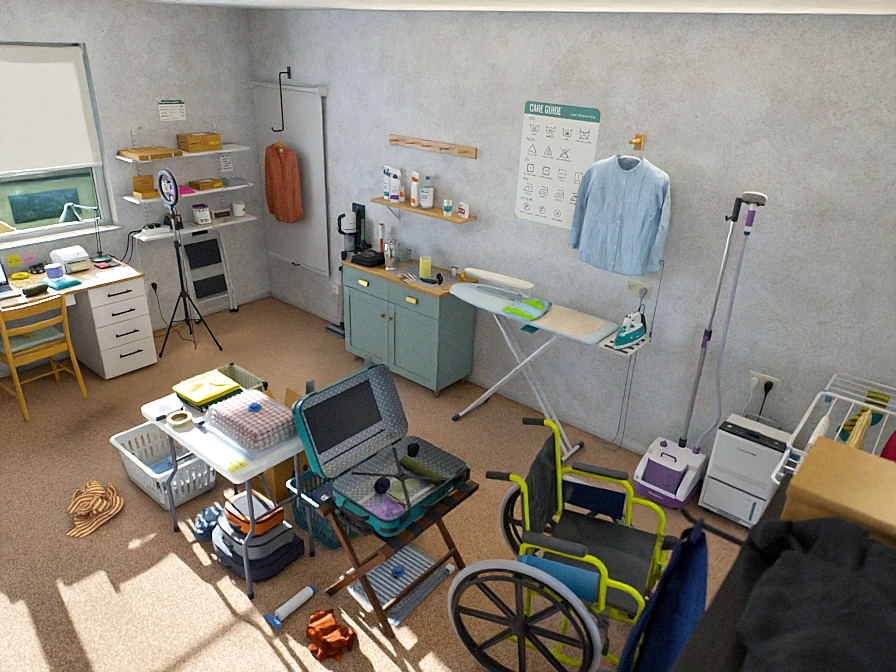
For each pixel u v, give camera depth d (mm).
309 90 4858
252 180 5663
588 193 3601
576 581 2274
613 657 2358
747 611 1012
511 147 3946
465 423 4256
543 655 2416
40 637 2645
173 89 4895
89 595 2849
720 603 1085
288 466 3439
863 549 1040
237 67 5240
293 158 5118
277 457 2647
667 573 1319
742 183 3155
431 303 4208
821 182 2937
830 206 2943
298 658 2604
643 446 3979
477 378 4716
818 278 3065
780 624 961
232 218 5430
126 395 4406
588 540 2584
